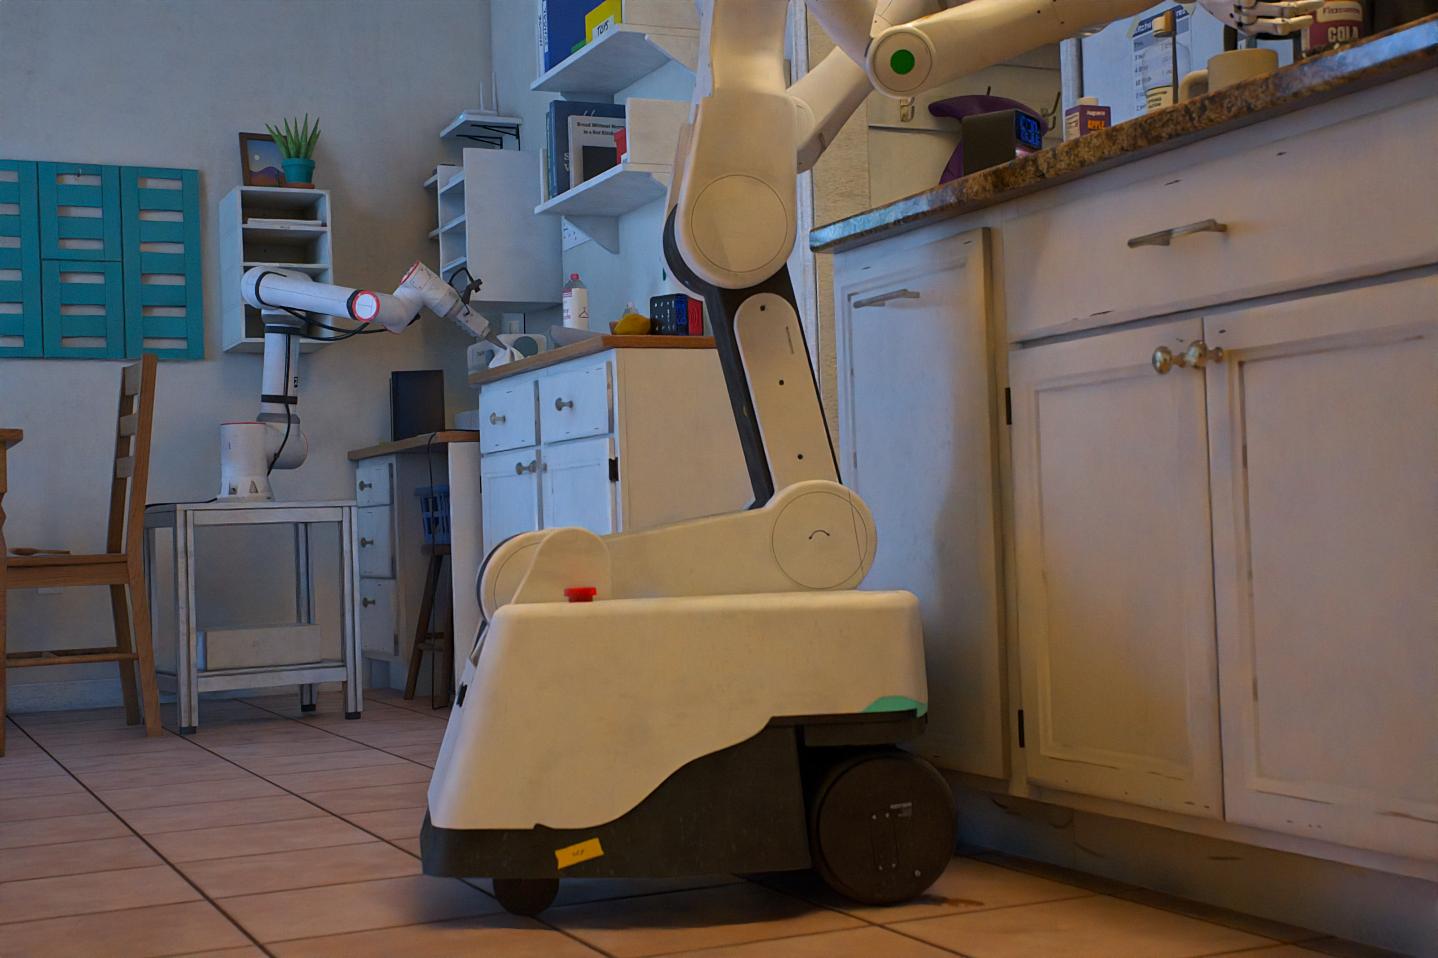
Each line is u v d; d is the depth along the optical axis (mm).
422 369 6044
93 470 5607
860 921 2190
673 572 2380
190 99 5769
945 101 4696
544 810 2218
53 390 5568
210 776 3804
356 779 3666
